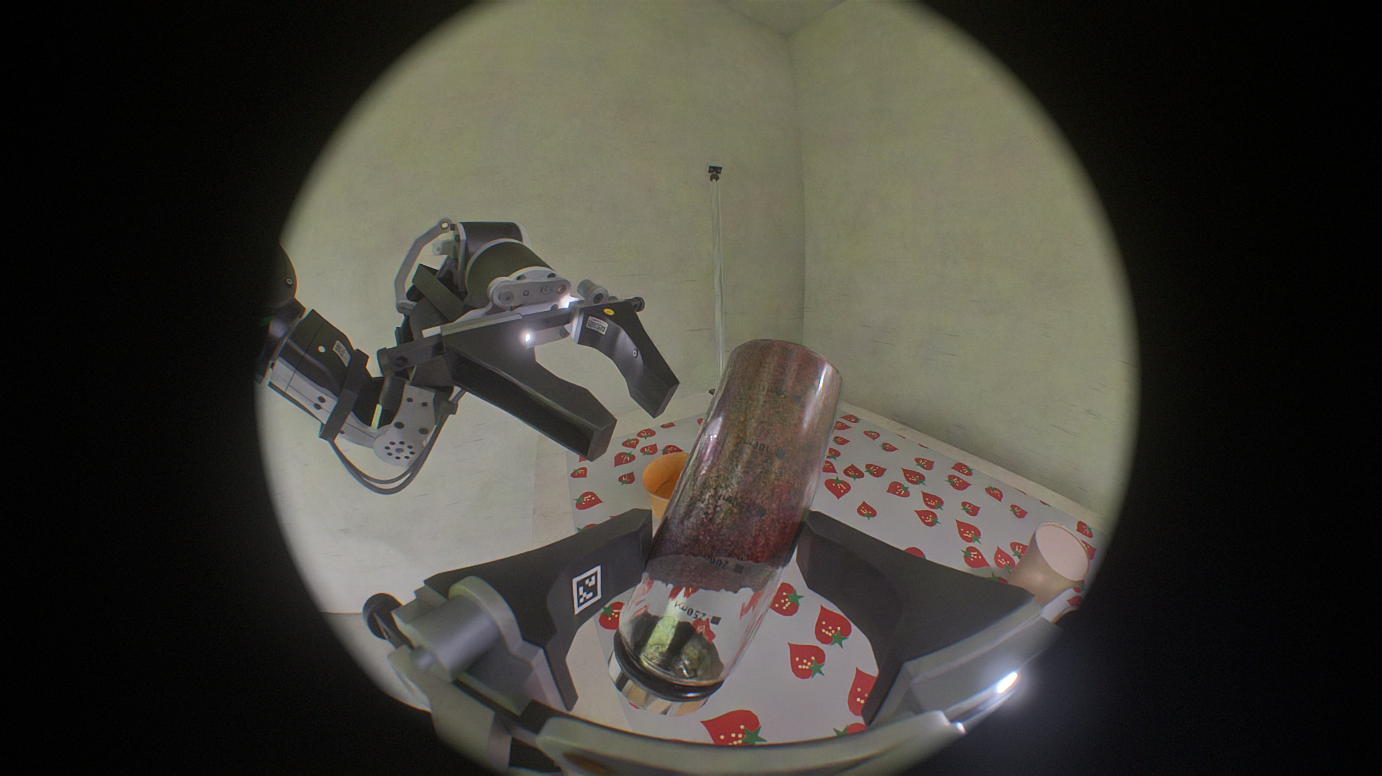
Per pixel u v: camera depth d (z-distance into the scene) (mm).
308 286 220
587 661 170
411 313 144
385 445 149
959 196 476
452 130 334
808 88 717
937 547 247
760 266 966
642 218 691
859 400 1011
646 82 527
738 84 659
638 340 145
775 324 1096
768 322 1071
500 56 289
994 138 294
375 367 406
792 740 94
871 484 396
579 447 105
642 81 520
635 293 754
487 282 117
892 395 872
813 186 923
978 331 554
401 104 204
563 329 163
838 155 770
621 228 671
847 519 335
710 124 679
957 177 455
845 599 62
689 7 426
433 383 163
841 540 72
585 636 196
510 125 412
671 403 785
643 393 138
